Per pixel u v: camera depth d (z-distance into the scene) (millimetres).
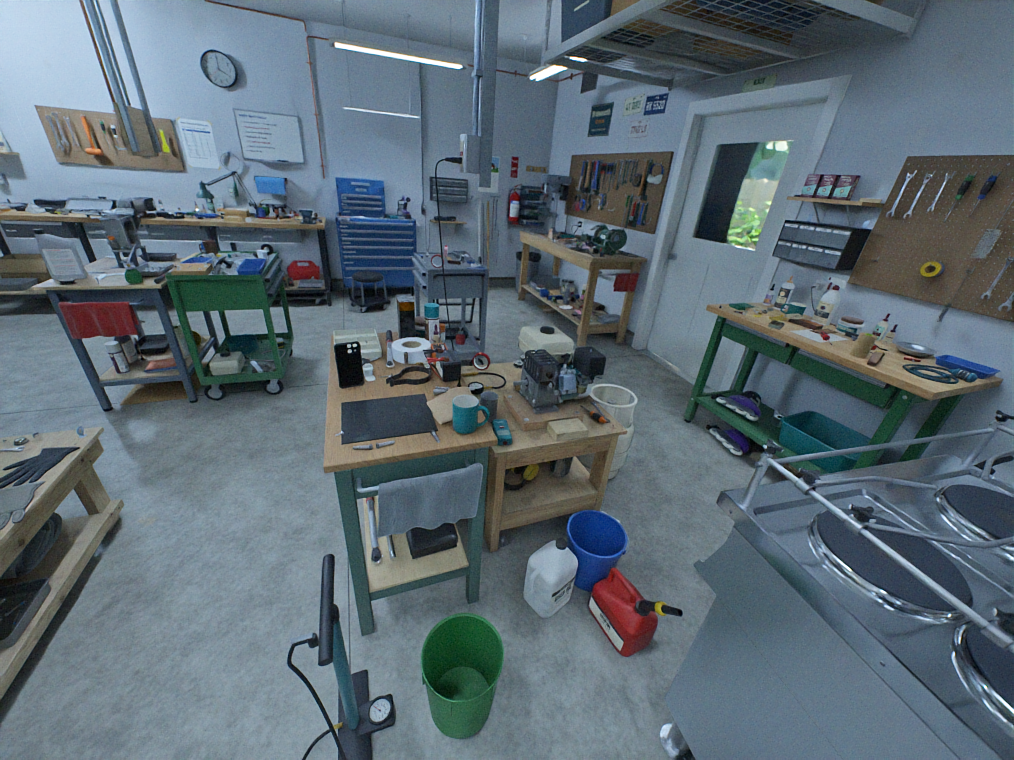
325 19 3912
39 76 3545
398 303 1633
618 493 2163
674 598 1630
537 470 1852
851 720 666
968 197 1802
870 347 1830
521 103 4977
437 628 1203
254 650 1343
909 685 585
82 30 3510
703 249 3326
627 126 3906
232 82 3959
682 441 2660
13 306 3887
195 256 2687
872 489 951
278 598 1507
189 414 2515
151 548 1655
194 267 2344
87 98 3704
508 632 1459
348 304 4720
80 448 1511
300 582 1571
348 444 1101
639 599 1432
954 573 732
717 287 3230
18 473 1368
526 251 5132
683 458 2491
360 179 4466
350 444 1101
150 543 1676
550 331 1592
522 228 5723
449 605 1533
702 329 3414
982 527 847
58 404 2506
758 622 834
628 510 2055
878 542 626
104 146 3869
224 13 3756
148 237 3745
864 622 645
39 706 1168
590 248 4094
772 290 2613
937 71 1871
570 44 2500
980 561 778
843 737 680
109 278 2292
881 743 625
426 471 1172
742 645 878
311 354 3427
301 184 4576
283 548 1702
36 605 1285
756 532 825
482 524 1355
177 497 1908
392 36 4252
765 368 2819
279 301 4628
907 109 1982
